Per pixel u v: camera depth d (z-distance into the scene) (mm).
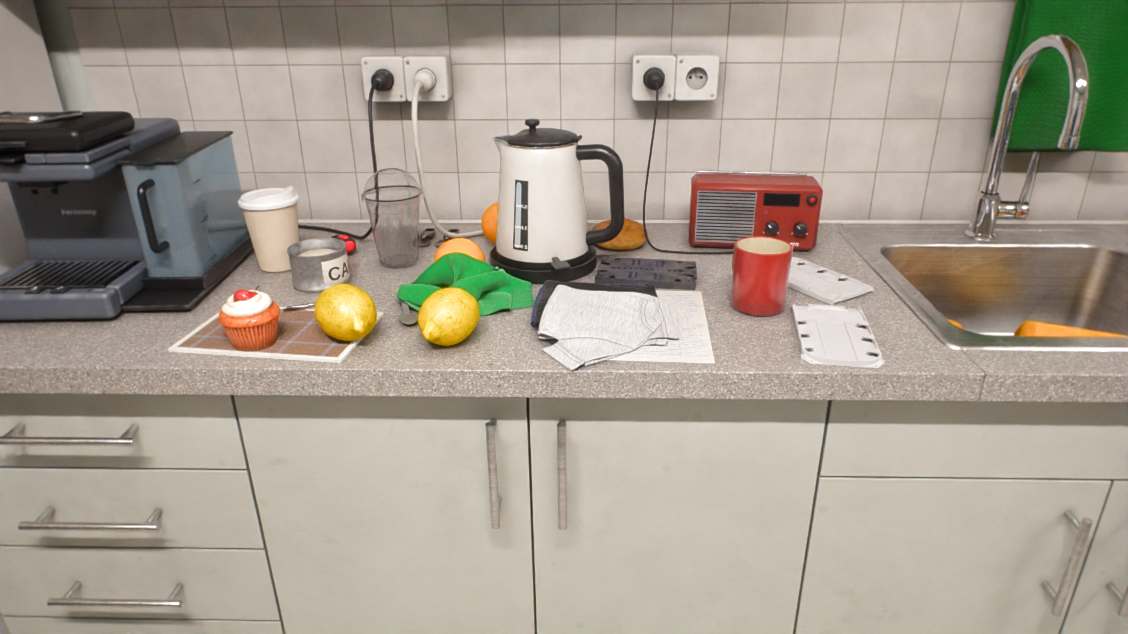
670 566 1131
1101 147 1343
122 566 1163
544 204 1184
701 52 1375
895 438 1028
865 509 1078
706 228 1340
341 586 1166
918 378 944
